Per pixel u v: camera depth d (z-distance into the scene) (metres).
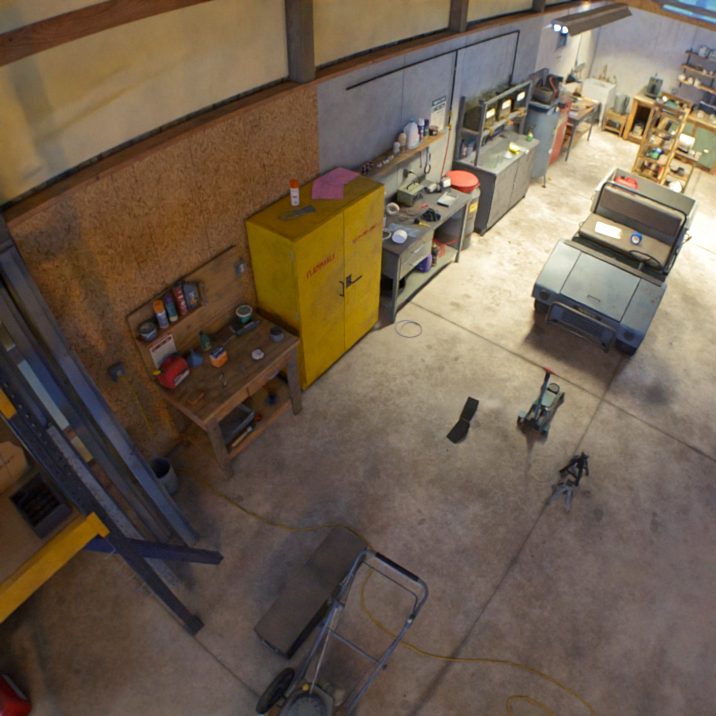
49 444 1.645
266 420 4.303
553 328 5.390
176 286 3.389
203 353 3.913
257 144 3.498
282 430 4.495
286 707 2.591
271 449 4.361
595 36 8.574
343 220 3.920
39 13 2.015
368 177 4.480
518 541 3.793
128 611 3.387
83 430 3.024
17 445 2.012
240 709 2.979
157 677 3.087
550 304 4.867
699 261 6.366
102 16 2.277
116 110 2.658
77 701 2.925
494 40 5.502
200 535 3.764
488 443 4.407
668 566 3.587
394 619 3.409
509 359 5.078
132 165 2.778
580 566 3.635
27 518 1.905
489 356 5.104
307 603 3.238
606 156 8.496
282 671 2.894
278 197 3.956
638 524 3.847
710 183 8.099
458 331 5.341
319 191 3.990
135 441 3.899
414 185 5.312
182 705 2.973
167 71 2.786
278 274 3.912
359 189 4.070
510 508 3.985
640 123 9.034
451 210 5.278
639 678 3.039
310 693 2.633
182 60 2.825
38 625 3.254
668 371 4.979
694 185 7.976
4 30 1.929
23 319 2.697
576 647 3.225
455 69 5.052
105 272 2.984
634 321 4.544
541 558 3.692
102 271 2.962
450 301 5.661
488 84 5.923
